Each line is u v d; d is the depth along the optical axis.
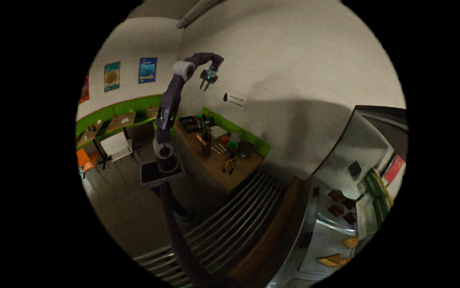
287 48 0.438
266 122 0.721
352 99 0.293
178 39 1.241
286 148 0.671
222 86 0.898
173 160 0.366
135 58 0.747
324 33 0.225
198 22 0.826
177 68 0.238
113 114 0.823
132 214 0.392
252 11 0.398
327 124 0.446
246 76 0.705
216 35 0.731
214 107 1.062
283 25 0.359
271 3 0.266
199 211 0.892
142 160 1.137
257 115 0.753
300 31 0.320
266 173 0.784
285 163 0.705
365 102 0.229
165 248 0.133
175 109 0.305
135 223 0.327
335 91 0.357
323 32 0.225
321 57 0.331
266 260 0.159
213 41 0.786
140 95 1.327
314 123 0.502
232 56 0.717
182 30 1.123
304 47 0.367
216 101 1.014
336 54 0.255
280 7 0.263
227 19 0.565
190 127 0.869
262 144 0.772
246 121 0.837
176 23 0.867
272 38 0.459
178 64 0.234
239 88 0.783
